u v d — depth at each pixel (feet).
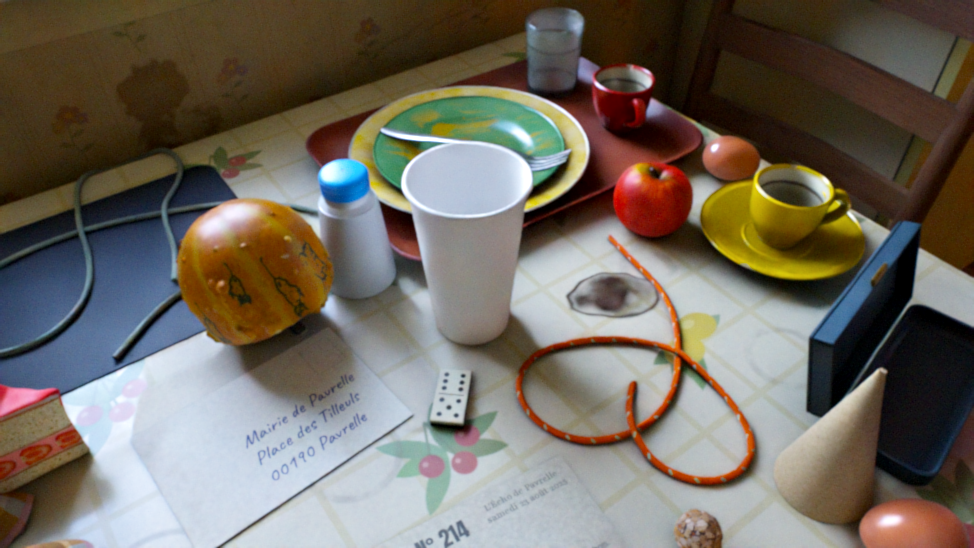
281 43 2.816
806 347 1.878
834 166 3.187
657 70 4.286
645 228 2.132
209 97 2.765
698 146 2.442
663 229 2.126
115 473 1.624
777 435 1.683
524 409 1.728
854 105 3.506
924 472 1.543
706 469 1.620
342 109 2.763
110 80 2.522
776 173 2.124
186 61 2.640
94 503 1.571
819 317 1.955
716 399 1.760
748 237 2.166
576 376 1.815
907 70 3.234
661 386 1.790
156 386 1.800
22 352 1.881
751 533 1.509
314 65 2.951
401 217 2.266
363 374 1.817
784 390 1.778
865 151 3.556
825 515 1.513
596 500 1.567
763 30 3.221
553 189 2.244
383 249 1.979
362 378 1.808
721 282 2.057
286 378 1.810
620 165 2.462
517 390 1.765
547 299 2.013
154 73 2.596
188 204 2.332
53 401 1.536
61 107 2.477
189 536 1.508
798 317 1.956
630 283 2.057
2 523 1.499
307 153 2.547
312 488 1.593
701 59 3.479
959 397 1.746
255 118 2.926
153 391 1.788
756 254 2.100
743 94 4.012
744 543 1.494
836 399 1.672
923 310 1.908
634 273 2.087
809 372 1.603
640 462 1.634
